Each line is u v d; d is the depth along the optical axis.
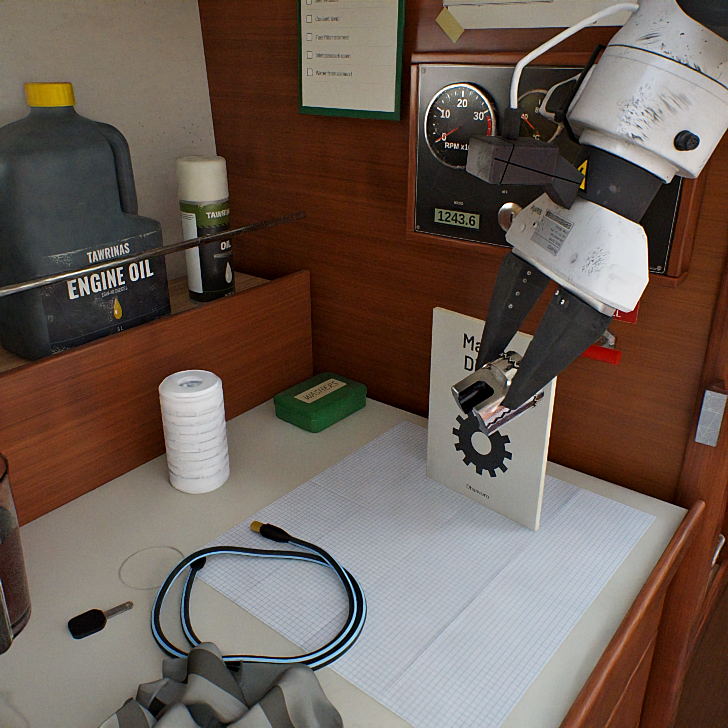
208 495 0.810
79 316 0.791
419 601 0.655
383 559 0.708
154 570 0.696
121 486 0.827
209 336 0.900
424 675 0.580
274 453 0.892
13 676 0.582
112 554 0.718
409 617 0.637
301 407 0.936
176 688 0.538
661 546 0.729
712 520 0.796
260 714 0.498
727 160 0.683
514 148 0.422
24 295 0.760
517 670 0.585
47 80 0.887
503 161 0.424
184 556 0.714
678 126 0.414
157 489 0.821
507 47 0.777
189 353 0.881
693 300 0.743
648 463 0.832
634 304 0.428
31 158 0.712
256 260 1.131
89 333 0.806
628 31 0.427
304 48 0.920
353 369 1.077
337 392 0.976
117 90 0.961
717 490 0.780
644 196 0.447
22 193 0.716
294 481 0.835
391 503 0.794
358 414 0.986
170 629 0.626
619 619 0.637
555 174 0.442
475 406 0.496
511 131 0.439
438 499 0.801
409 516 0.772
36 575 0.690
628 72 0.419
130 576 0.688
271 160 1.043
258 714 0.498
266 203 1.077
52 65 0.889
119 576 0.688
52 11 0.877
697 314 0.745
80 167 0.750
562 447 0.896
